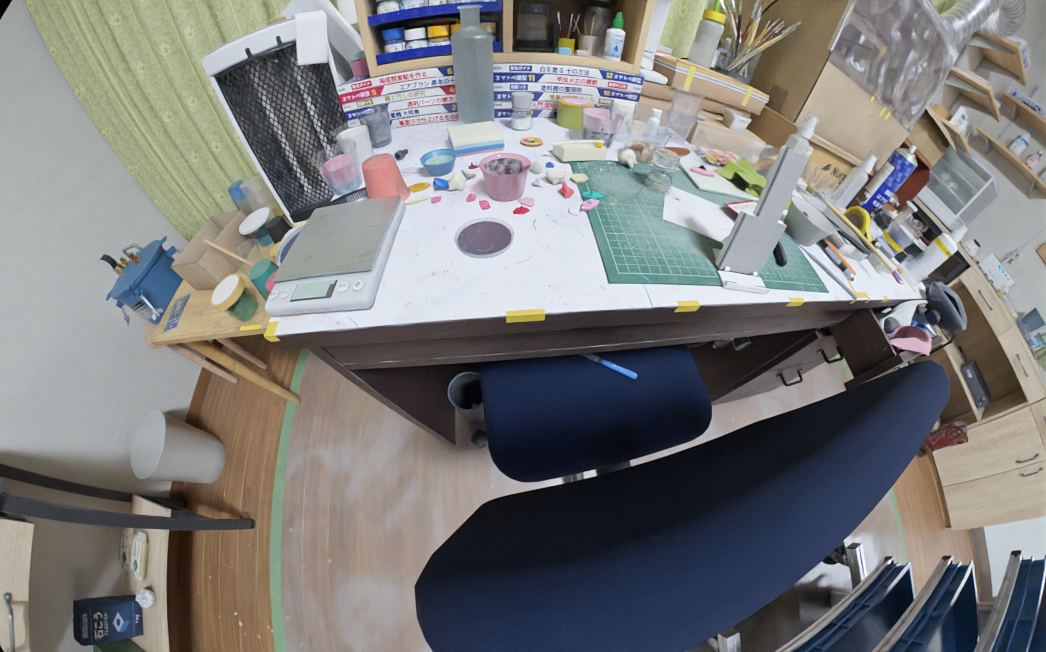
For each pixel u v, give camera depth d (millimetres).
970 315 578
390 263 210
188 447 495
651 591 52
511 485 732
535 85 353
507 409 430
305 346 189
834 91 252
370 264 184
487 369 466
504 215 246
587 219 250
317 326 176
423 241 225
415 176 284
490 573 67
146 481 398
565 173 296
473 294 197
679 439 417
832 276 246
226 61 165
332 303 172
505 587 59
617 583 56
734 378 634
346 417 791
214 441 626
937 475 595
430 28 267
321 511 629
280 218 411
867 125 284
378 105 337
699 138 393
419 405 505
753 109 380
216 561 452
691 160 362
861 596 283
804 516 59
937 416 76
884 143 303
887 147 308
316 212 220
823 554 52
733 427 835
